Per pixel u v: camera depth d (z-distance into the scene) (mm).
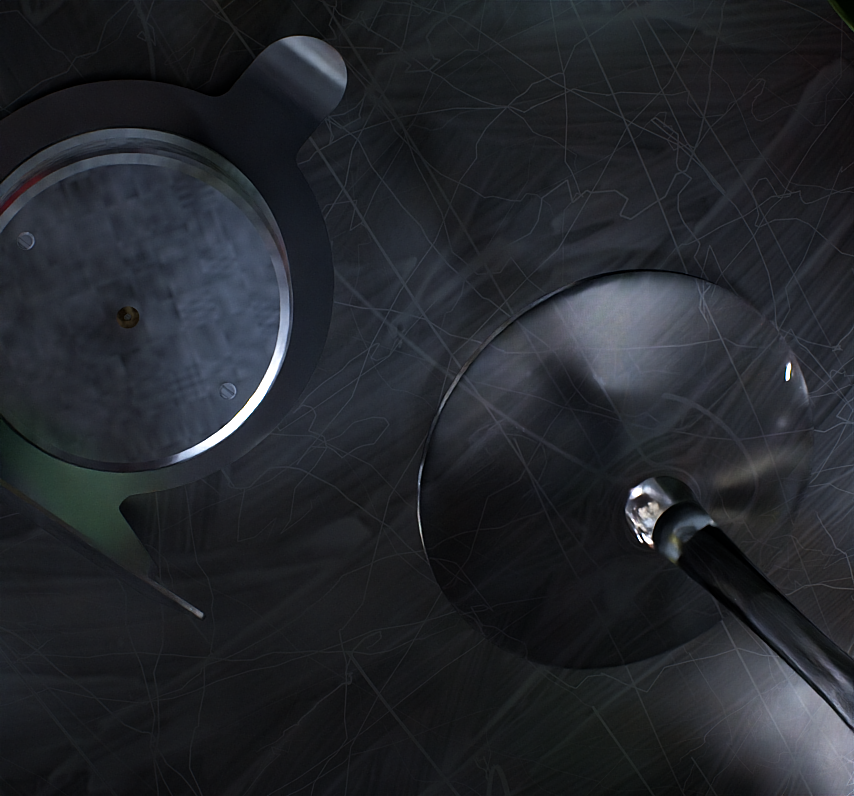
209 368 180
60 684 207
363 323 203
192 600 209
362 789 229
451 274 204
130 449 181
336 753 225
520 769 236
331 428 207
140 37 181
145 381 178
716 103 207
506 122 199
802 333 224
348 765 226
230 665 214
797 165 214
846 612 246
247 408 184
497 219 204
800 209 217
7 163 176
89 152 168
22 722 207
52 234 169
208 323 178
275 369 183
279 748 222
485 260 205
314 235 191
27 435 176
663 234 212
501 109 198
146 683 211
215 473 204
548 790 239
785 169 214
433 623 222
